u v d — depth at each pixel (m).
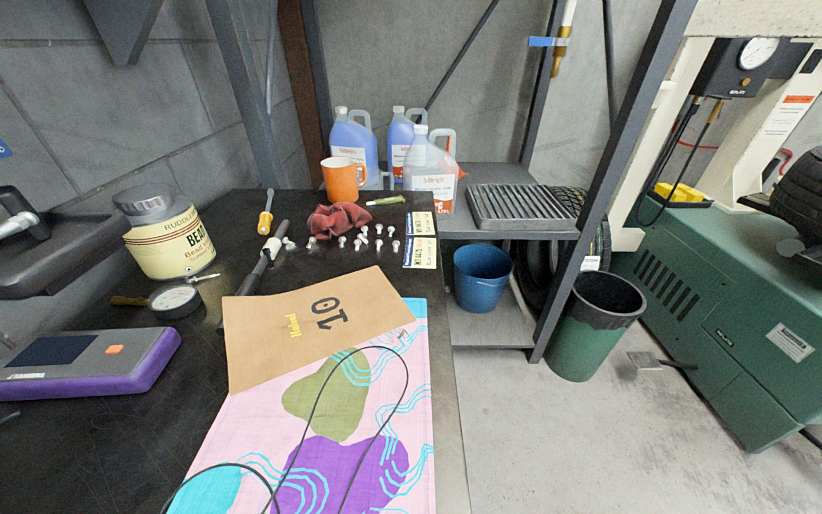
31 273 0.281
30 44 0.422
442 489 0.276
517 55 1.385
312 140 1.448
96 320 0.432
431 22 1.311
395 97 1.487
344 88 1.462
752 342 1.088
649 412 1.244
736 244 1.214
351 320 0.434
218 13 0.642
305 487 0.273
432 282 0.509
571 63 1.404
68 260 0.311
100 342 0.359
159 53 0.636
